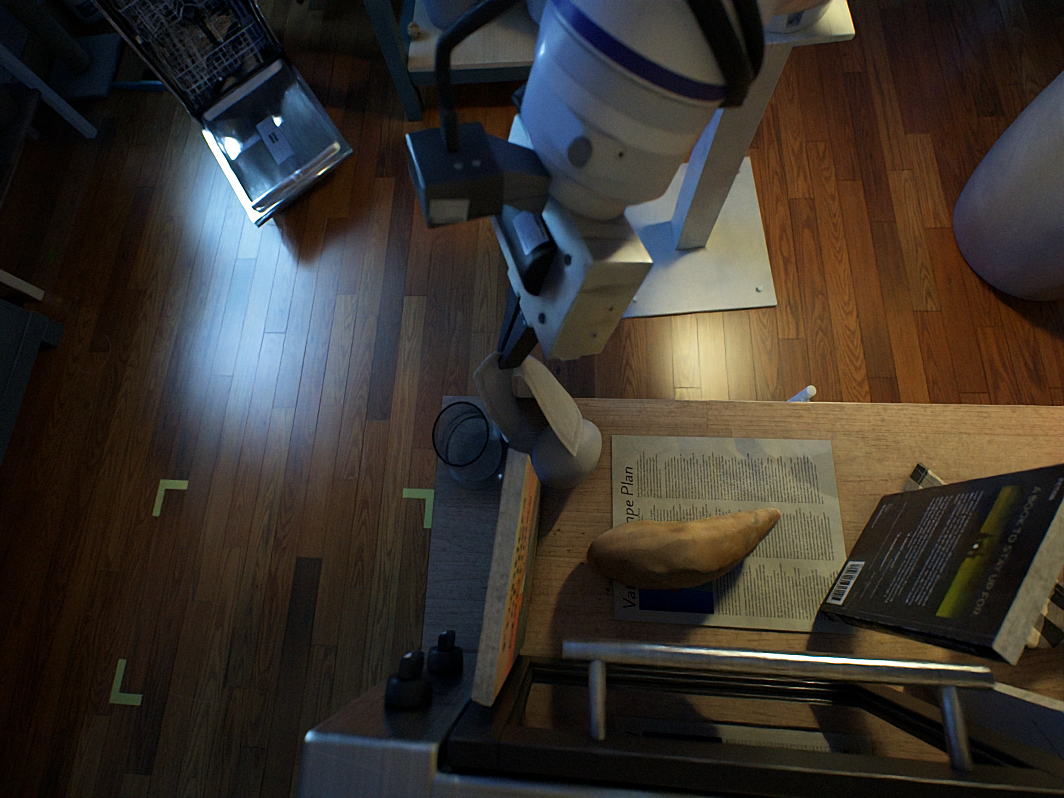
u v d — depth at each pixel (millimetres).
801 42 861
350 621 1367
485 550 514
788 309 1493
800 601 473
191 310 1689
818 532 488
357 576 1398
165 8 1731
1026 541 304
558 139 229
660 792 238
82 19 2106
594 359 1508
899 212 1546
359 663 1336
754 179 1625
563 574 500
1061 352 1386
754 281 1515
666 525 469
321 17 2010
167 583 1443
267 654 1364
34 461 1590
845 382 1419
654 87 202
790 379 1436
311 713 1313
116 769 1320
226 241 1753
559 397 470
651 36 190
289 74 1743
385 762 249
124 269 1761
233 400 1582
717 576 454
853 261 1516
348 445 1506
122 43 2066
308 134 1671
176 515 1496
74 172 1908
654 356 1493
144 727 1342
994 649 281
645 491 514
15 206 1888
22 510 1547
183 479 1525
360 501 1456
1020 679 441
